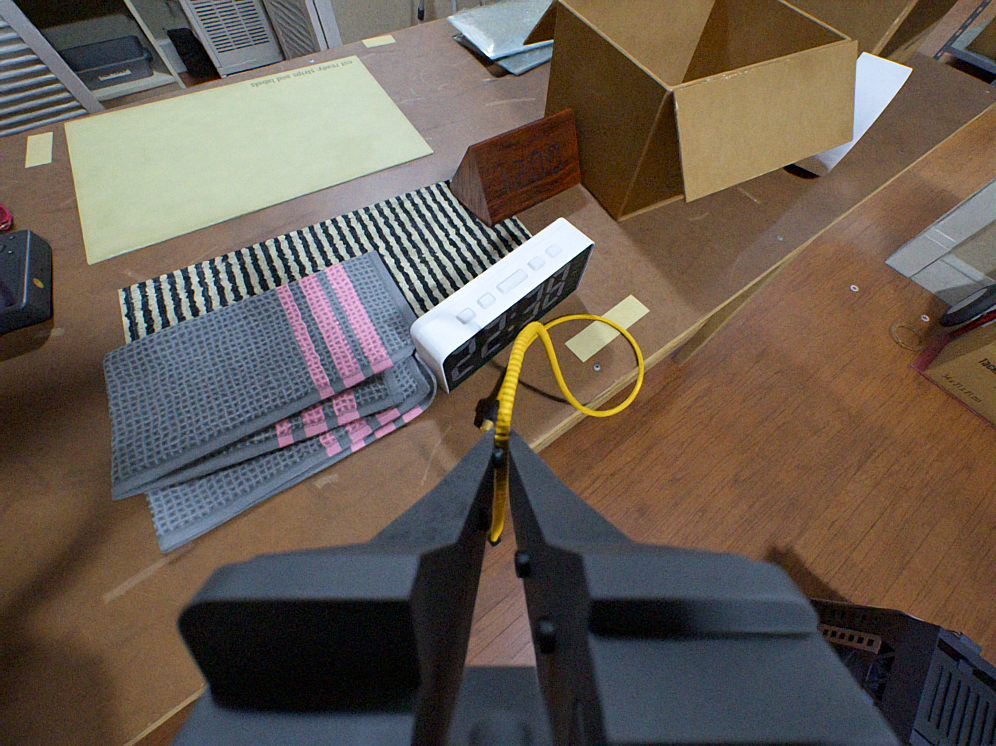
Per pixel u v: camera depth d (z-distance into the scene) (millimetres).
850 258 1596
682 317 351
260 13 1648
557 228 294
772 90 319
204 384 285
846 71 343
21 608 229
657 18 411
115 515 254
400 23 1789
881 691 702
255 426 274
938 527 1107
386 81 510
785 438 1213
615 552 51
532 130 361
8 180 394
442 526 73
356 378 294
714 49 447
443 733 69
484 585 988
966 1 2927
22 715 207
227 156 423
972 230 1347
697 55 467
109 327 320
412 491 270
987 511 1135
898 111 533
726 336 1384
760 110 320
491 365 319
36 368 300
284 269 351
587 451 1164
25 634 223
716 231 405
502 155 353
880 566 1052
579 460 1150
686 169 308
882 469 1180
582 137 400
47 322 319
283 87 489
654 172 363
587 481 1123
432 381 280
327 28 1361
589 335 337
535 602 82
